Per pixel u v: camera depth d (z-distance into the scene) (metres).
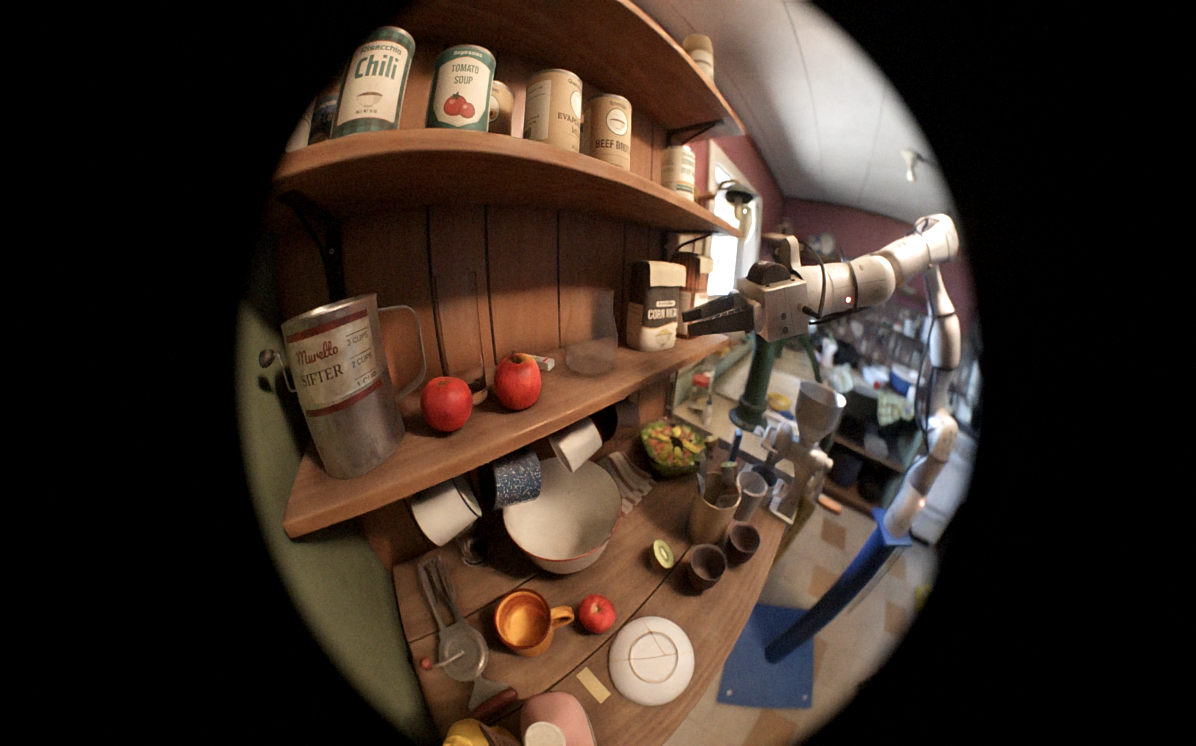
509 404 0.301
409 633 0.246
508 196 0.325
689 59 0.291
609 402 0.379
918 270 0.207
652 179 0.611
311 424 0.135
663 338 0.555
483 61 0.149
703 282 0.624
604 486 0.535
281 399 0.143
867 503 1.237
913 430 0.978
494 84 0.209
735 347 1.289
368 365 0.183
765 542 0.473
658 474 0.697
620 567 0.453
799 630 0.561
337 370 0.148
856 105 0.388
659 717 0.200
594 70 0.343
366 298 0.175
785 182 1.462
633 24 0.217
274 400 0.126
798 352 1.791
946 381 0.225
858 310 0.277
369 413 0.185
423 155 0.141
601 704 0.223
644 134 0.545
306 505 0.114
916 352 1.081
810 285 0.275
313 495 0.128
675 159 0.415
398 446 0.228
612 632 0.335
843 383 1.316
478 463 0.248
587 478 0.566
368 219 0.233
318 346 0.128
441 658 0.220
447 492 0.285
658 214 0.459
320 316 0.125
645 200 0.358
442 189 0.238
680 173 0.423
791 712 0.388
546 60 0.302
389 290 0.290
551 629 0.310
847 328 1.606
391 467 0.198
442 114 0.152
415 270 0.312
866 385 1.230
